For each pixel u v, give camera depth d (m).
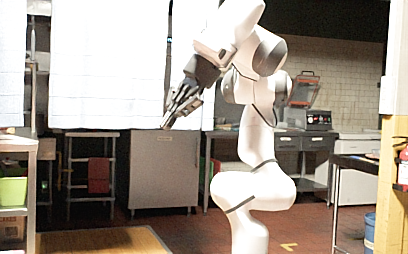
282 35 5.836
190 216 4.895
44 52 4.889
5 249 2.731
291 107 5.961
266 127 1.503
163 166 4.658
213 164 5.206
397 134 2.715
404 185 2.657
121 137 4.967
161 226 4.528
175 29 2.369
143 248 3.131
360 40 6.244
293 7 5.858
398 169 2.733
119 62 2.265
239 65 1.344
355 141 5.513
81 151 5.103
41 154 4.373
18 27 2.107
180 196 4.746
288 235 4.425
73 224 4.466
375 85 6.388
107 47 2.244
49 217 4.475
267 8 5.735
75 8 2.190
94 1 2.201
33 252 2.476
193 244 4.053
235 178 1.427
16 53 2.109
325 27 6.041
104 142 5.121
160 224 4.591
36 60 2.958
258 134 1.483
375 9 6.287
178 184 4.728
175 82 2.393
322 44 6.046
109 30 2.244
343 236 4.470
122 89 2.283
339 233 4.560
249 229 1.414
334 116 6.199
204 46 0.977
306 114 5.400
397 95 2.692
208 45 0.974
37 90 4.896
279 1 5.784
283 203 1.406
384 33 6.370
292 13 5.860
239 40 1.043
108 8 2.234
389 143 2.733
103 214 4.850
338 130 5.966
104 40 2.232
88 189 4.521
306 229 4.643
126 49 2.267
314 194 5.954
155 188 4.648
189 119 2.423
